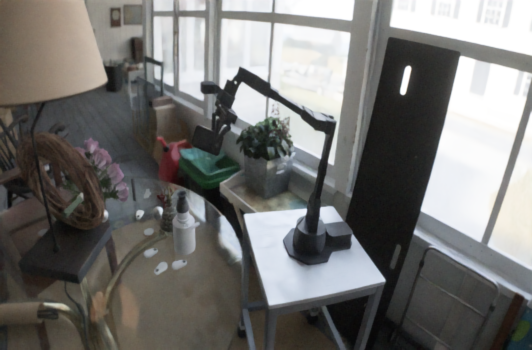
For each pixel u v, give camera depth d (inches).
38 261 30.43
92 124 165.86
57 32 22.70
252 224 49.53
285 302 36.06
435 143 49.21
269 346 38.24
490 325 48.11
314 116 38.60
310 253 43.48
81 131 155.09
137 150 139.39
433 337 53.98
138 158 131.97
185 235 36.56
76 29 24.59
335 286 38.94
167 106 124.63
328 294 37.72
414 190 52.19
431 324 57.76
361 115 62.33
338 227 46.88
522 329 40.81
